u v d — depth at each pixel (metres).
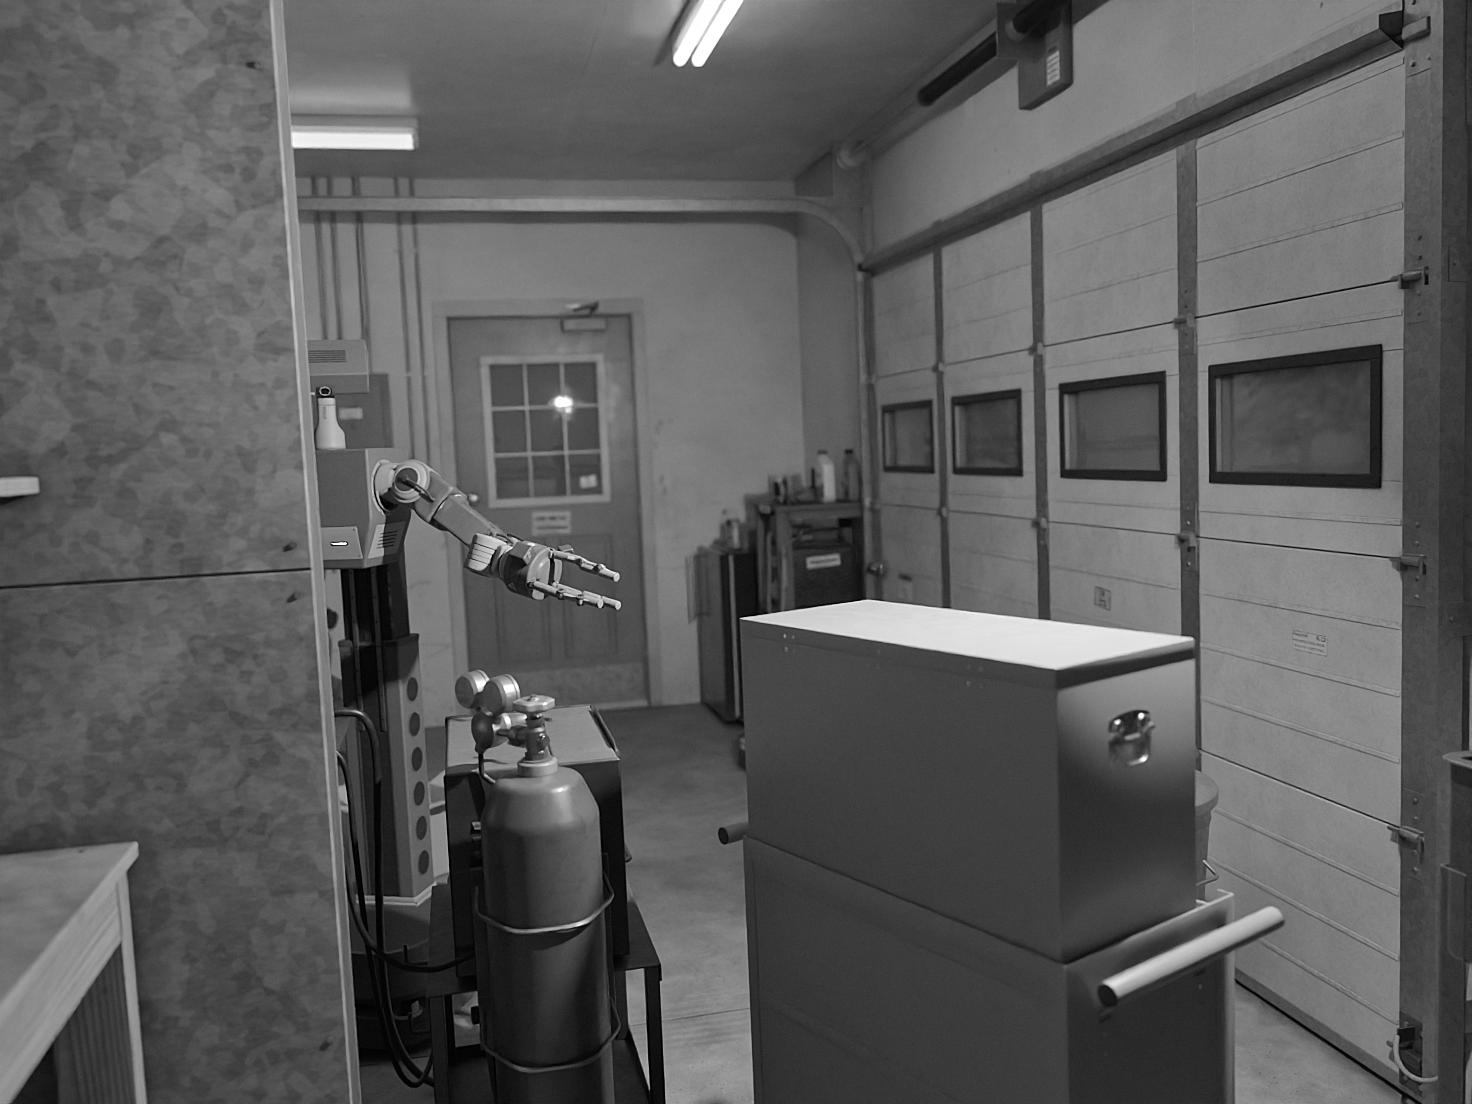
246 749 1.501
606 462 6.186
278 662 1.502
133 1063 1.456
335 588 5.939
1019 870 1.404
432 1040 1.925
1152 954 1.448
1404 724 2.336
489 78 4.379
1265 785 2.761
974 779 1.451
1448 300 2.144
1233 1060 1.561
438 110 4.755
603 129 5.139
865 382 5.208
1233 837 2.890
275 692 1.504
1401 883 2.369
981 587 4.207
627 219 6.123
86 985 1.305
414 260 5.906
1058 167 3.501
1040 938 1.387
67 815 1.460
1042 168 3.603
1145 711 1.434
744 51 4.199
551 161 5.662
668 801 4.629
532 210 4.839
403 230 5.884
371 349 5.892
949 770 1.485
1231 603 2.843
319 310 5.825
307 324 5.817
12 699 1.437
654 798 4.677
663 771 5.063
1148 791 1.445
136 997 1.481
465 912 1.938
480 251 5.973
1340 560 2.482
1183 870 1.494
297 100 4.546
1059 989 1.364
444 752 5.550
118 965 1.444
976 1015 1.482
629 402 6.197
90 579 1.446
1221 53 2.837
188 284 1.446
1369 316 2.361
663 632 6.326
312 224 5.789
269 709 1.503
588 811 1.790
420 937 2.759
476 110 4.777
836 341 5.775
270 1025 1.533
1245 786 2.833
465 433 6.025
